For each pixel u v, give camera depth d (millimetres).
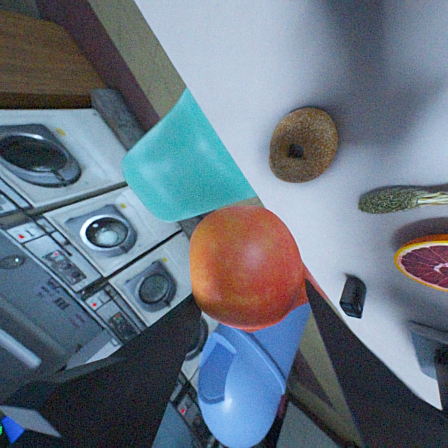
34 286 5040
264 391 799
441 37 144
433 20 143
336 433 2838
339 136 200
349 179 216
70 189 1510
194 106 628
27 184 1391
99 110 1702
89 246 1487
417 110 163
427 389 324
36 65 1570
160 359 98
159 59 1227
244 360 829
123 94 1723
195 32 248
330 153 197
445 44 144
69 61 1698
